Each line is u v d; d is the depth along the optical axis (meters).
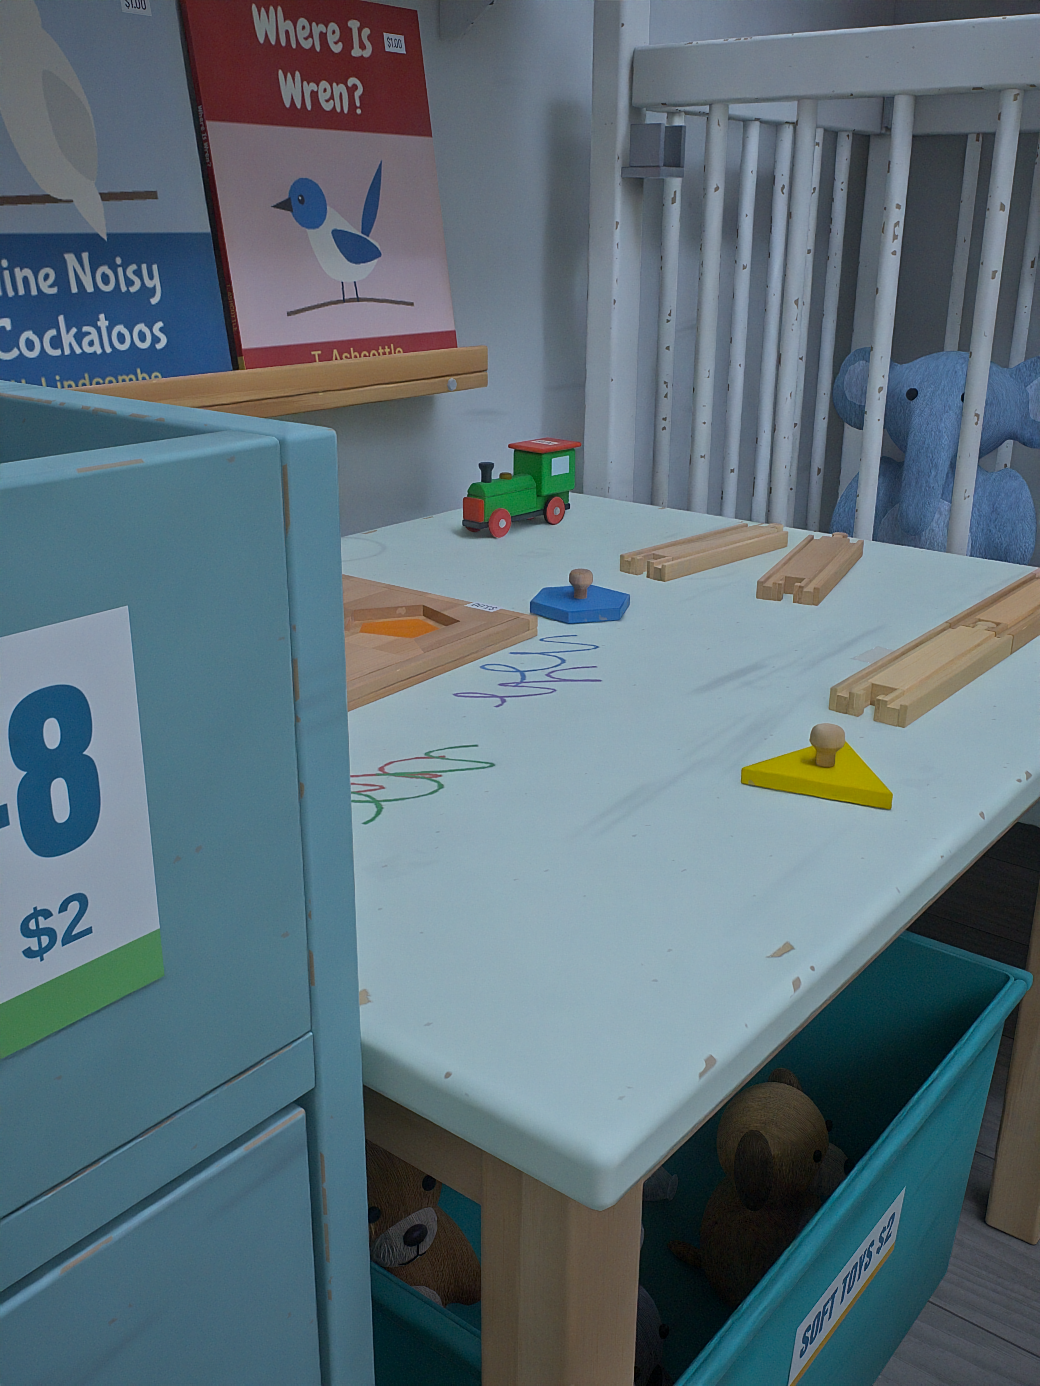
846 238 1.596
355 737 0.611
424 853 0.501
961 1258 0.983
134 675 0.283
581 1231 0.403
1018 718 0.642
